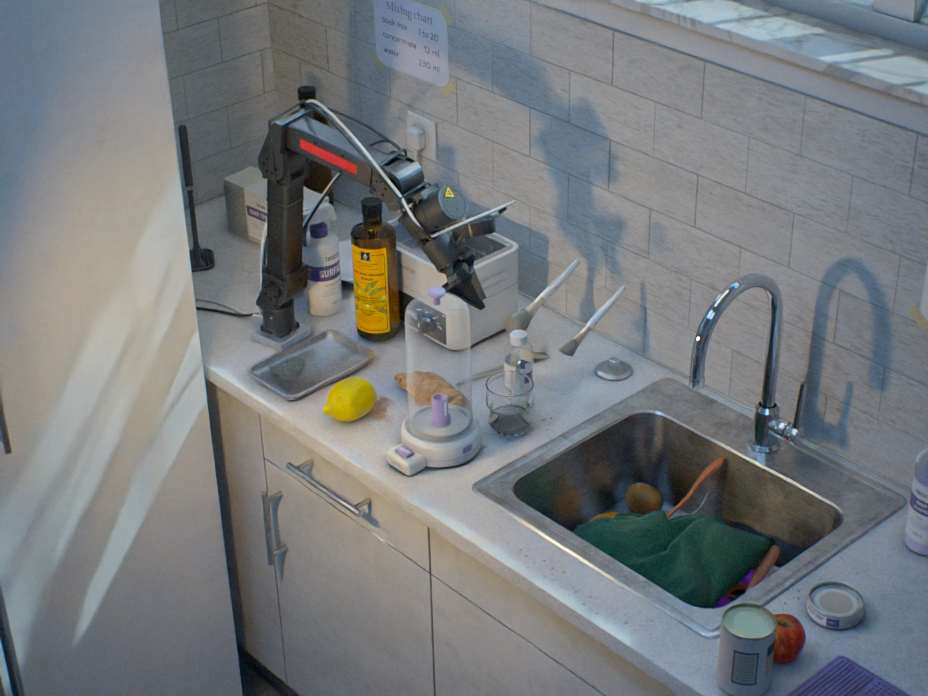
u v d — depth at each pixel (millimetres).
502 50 2981
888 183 2439
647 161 2806
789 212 2607
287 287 2970
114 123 2613
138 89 2620
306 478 2866
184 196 3540
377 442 2779
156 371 2872
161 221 2753
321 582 3066
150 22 2587
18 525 2794
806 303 2653
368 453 2752
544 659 2586
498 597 2620
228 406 3084
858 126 2442
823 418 2720
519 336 2784
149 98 2641
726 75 2599
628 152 2833
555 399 2881
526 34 2916
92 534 2916
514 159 3071
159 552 3046
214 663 3267
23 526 2802
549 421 2823
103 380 2799
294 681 3320
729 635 2193
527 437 2783
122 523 2955
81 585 2945
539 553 2515
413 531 2743
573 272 3064
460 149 3182
